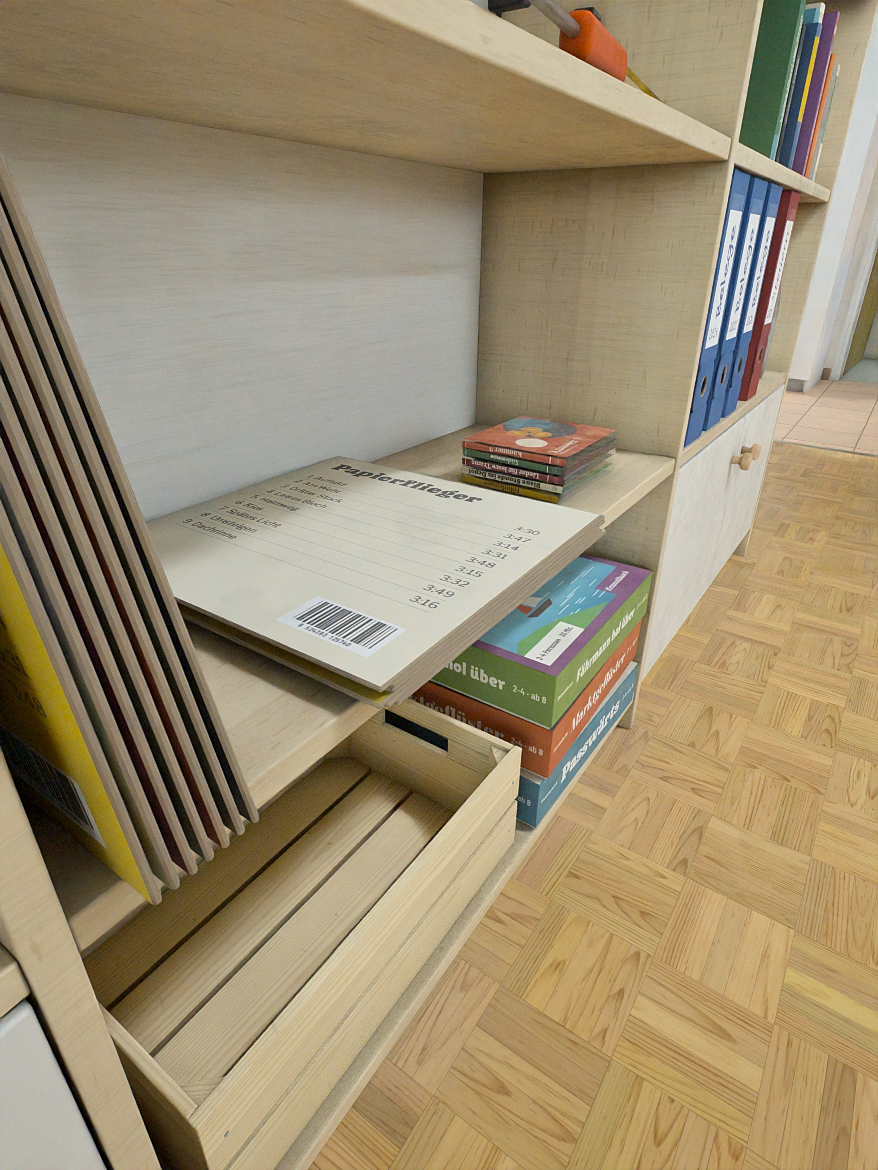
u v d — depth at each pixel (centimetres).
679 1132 56.4
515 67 34.8
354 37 29.2
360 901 66.3
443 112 45.5
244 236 58.0
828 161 125.0
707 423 94.9
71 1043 27.0
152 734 24.2
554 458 66.1
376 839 73.2
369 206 69.3
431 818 76.0
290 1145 48.7
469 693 74.0
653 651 102.5
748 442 123.6
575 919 74.2
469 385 94.4
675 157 66.8
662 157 66.9
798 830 85.9
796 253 133.1
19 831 22.6
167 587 22.7
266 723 36.5
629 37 69.7
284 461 68.9
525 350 89.5
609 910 75.2
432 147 61.9
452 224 81.5
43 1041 26.0
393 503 60.8
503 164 74.3
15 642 21.3
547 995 66.6
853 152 297.5
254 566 48.7
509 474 70.2
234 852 71.4
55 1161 28.1
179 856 27.1
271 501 61.0
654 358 80.4
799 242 132.1
